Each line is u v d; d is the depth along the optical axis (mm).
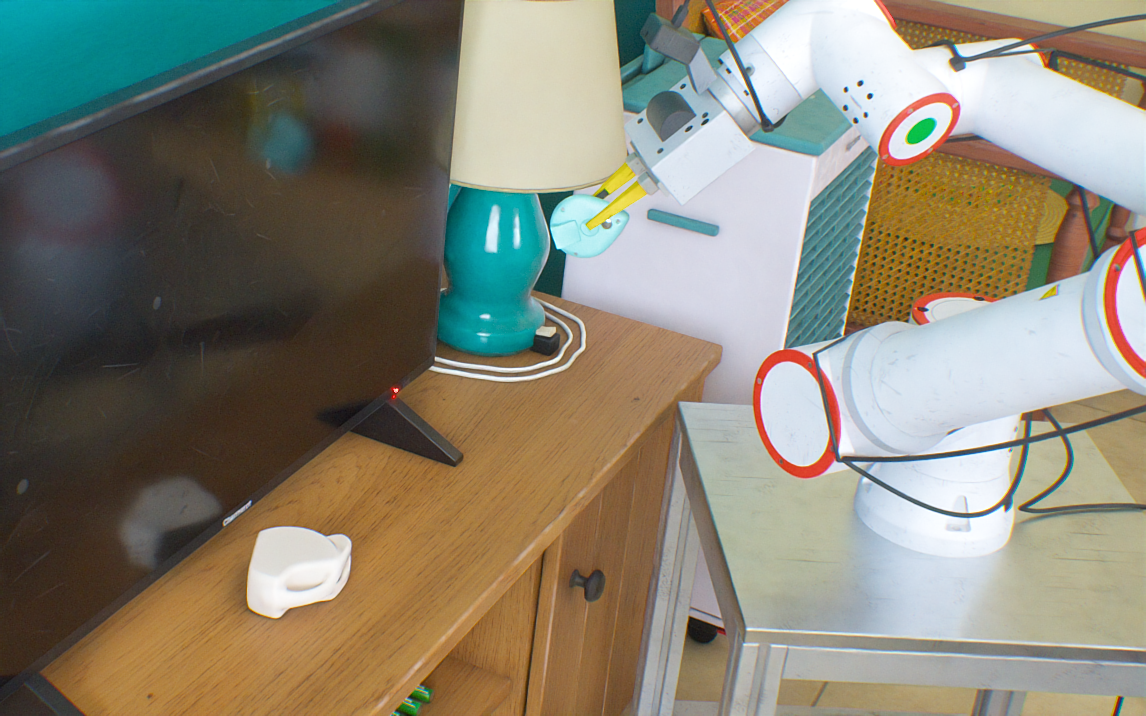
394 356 1779
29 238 1209
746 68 1606
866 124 1543
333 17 1494
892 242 2605
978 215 2532
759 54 1602
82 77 1595
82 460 1338
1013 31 3002
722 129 1594
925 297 1697
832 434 1544
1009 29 3004
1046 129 1508
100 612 1421
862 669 1582
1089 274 1305
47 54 1544
